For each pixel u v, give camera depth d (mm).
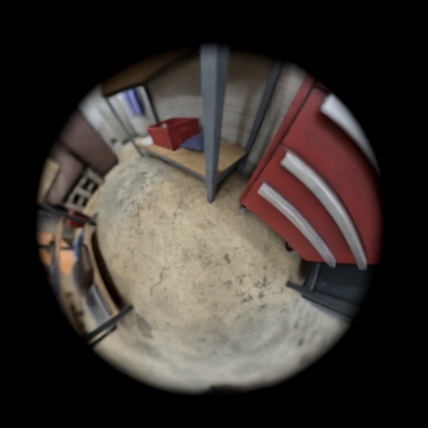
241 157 440
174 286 384
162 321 290
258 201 294
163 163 720
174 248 459
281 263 428
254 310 331
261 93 140
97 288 203
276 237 488
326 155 55
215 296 373
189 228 501
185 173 657
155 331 250
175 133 357
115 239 450
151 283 377
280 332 234
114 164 776
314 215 146
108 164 680
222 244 474
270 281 393
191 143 370
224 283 400
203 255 452
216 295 375
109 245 428
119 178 685
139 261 417
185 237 483
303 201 154
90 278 210
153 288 367
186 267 426
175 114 470
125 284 348
